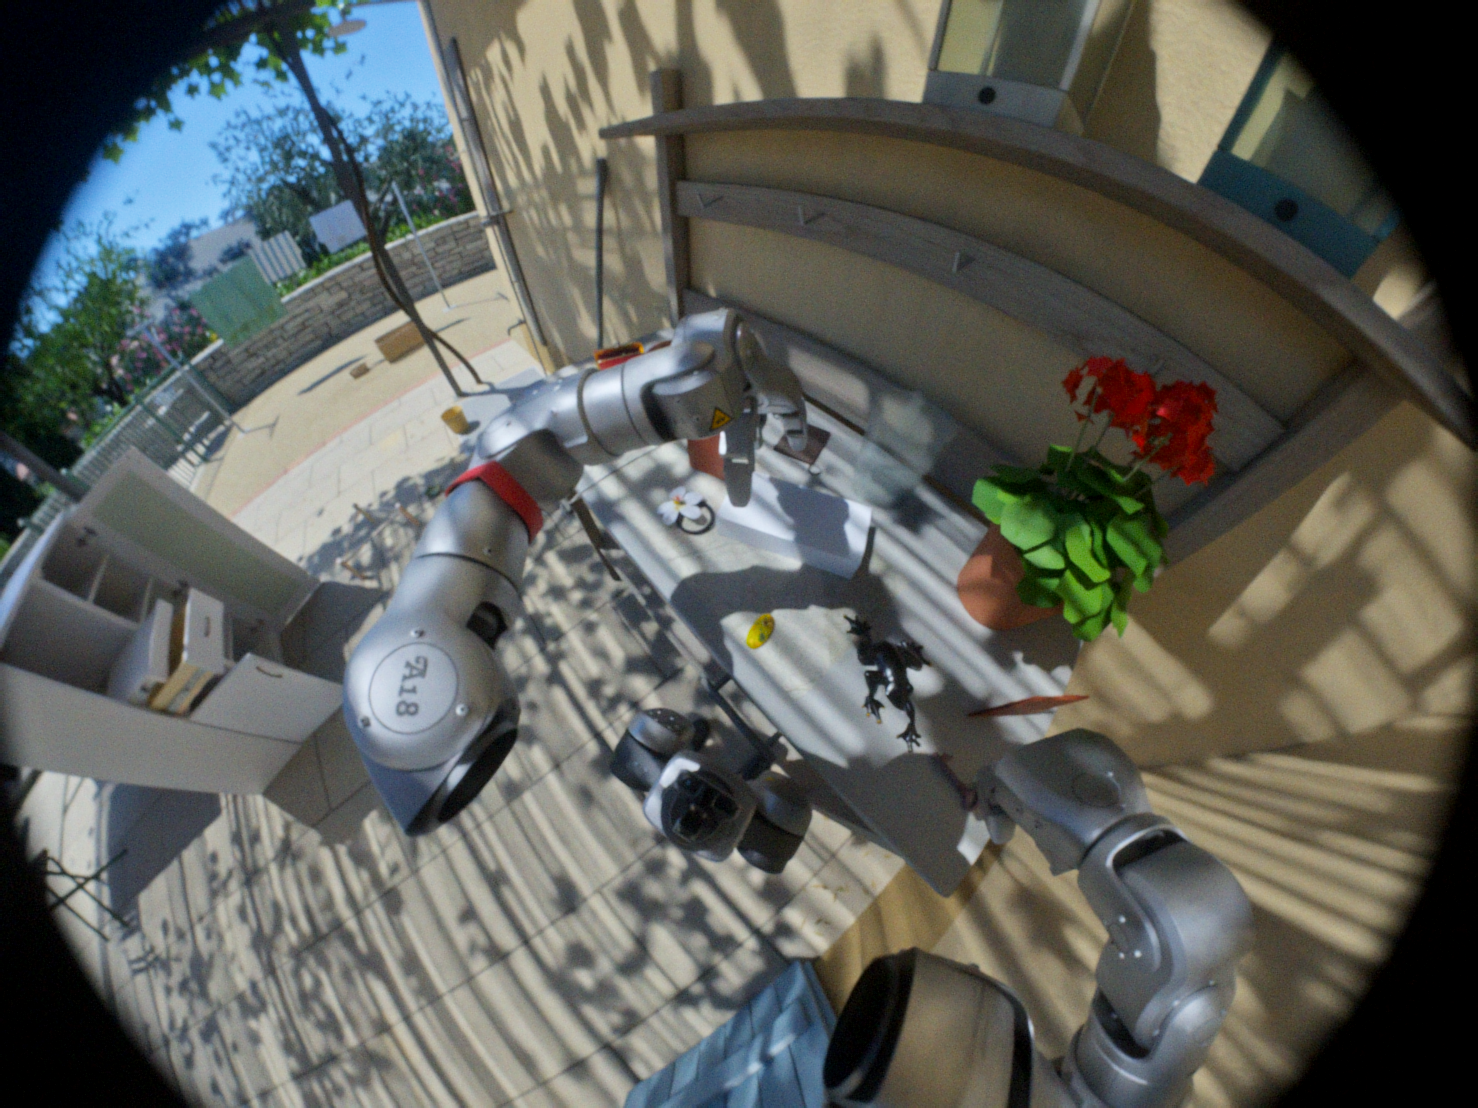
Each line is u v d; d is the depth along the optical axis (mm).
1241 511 197
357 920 668
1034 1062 57
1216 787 285
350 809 867
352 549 1483
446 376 2018
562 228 977
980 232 297
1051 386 346
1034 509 275
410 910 731
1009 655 390
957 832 290
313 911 639
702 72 343
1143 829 94
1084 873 105
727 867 901
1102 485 234
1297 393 127
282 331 2849
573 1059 556
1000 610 364
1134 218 172
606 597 1371
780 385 277
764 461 558
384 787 96
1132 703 437
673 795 359
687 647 1019
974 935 481
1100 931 293
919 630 410
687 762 416
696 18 268
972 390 438
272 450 2094
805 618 417
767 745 407
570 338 1570
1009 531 285
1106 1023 68
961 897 600
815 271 503
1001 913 479
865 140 304
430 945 683
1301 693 187
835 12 191
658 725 495
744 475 293
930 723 352
